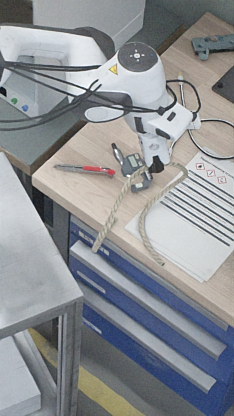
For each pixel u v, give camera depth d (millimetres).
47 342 3255
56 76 2627
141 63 1924
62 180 2499
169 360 2652
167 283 2399
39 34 1979
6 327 2356
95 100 1958
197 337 2483
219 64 2676
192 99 2617
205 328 2490
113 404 3137
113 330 2845
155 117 2027
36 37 1976
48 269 2428
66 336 2516
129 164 2492
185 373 2633
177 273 2353
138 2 2746
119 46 2809
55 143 2662
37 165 2654
